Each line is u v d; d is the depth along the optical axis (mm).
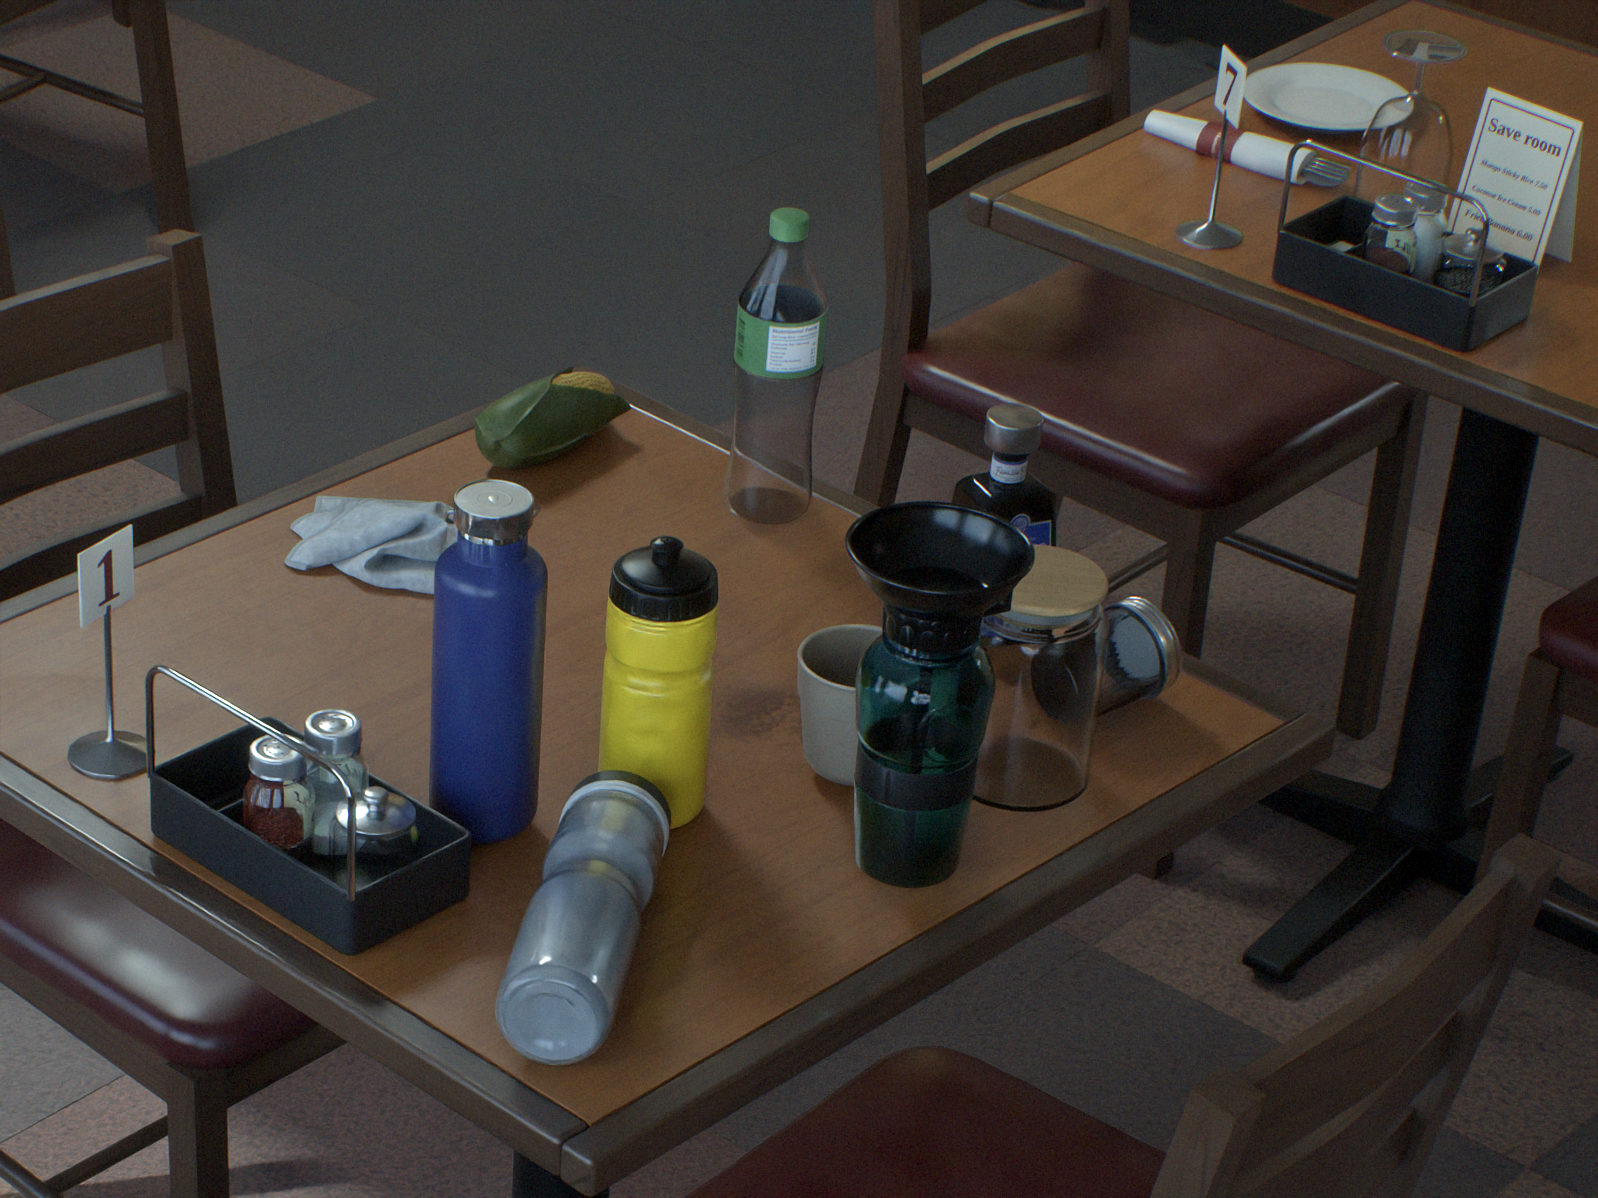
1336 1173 2436
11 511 4480
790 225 2841
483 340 4908
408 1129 3543
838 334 4969
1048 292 4019
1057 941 3844
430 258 5104
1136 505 3775
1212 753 2717
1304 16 5725
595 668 2776
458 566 2466
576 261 5116
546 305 5001
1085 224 3459
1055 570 2597
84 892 3022
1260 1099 2234
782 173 5387
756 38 5800
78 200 5206
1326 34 3871
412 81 5602
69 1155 3489
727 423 4747
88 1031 2998
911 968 2481
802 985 2460
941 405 3877
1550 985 3819
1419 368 3265
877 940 2506
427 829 2527
